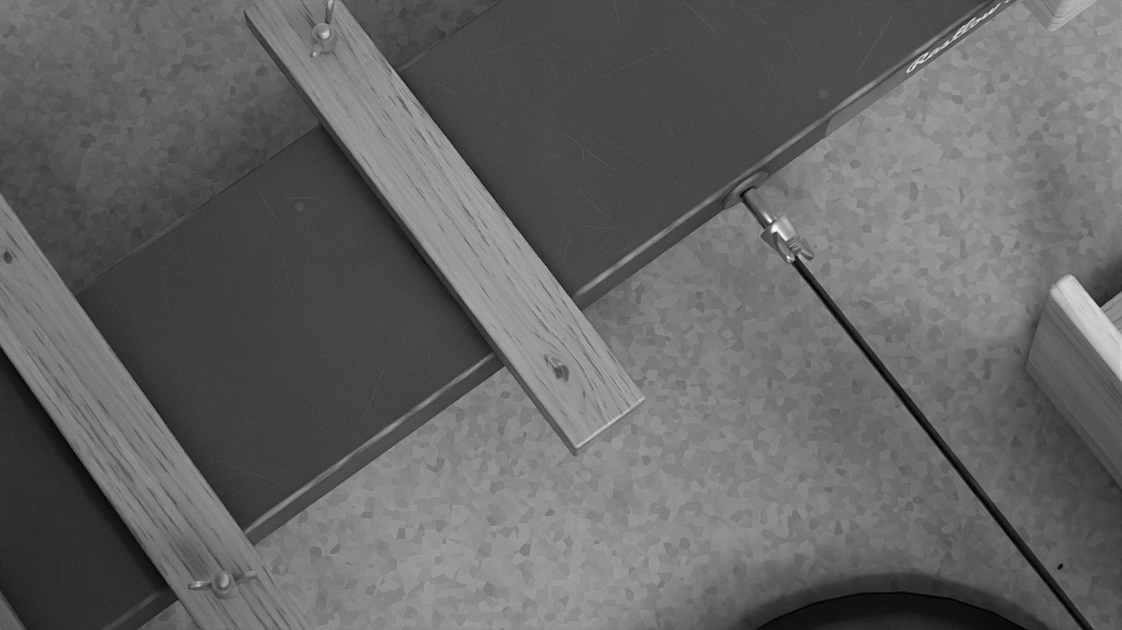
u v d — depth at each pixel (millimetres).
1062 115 1302
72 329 1128
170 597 1134
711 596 1231
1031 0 1187
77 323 1129
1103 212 1288
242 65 1301
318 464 1134
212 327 1150
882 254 1280
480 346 1150
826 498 1245
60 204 1279
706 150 1177
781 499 1245
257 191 1168
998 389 1262
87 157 1286
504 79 1185
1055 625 1230
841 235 1282
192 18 1308
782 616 1204
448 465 1247
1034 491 1248
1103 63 1310
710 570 1235
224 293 1154
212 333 1149
